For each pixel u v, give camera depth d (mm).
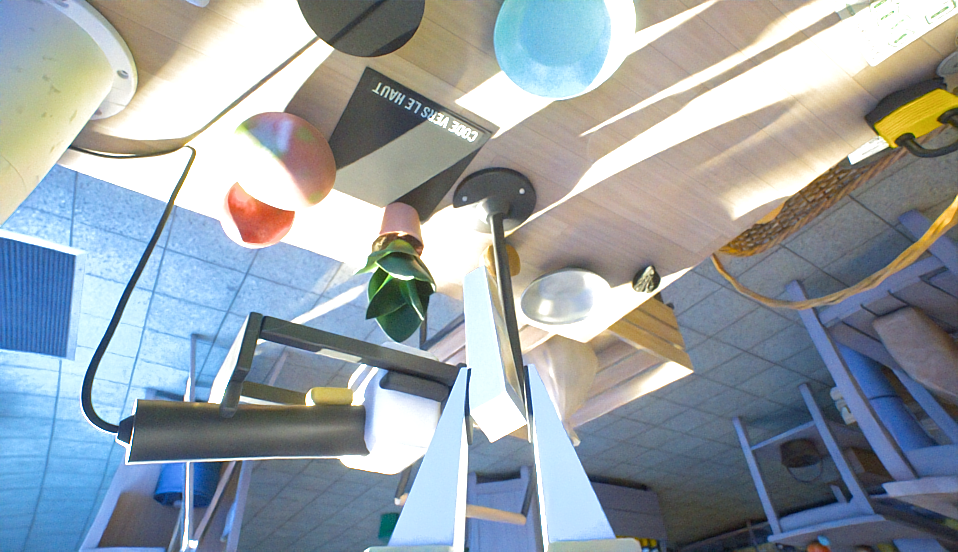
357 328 2401
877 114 517
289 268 2055
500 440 3512
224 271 2047
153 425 267
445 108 503
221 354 2506
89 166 531
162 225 372
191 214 1809
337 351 319
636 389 1340
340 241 638
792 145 560
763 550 5399
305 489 4056
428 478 172
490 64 472
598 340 1435
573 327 815
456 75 479
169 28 430
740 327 2575
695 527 5785
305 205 474
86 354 2448
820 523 2826
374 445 331
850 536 2894
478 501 3824
